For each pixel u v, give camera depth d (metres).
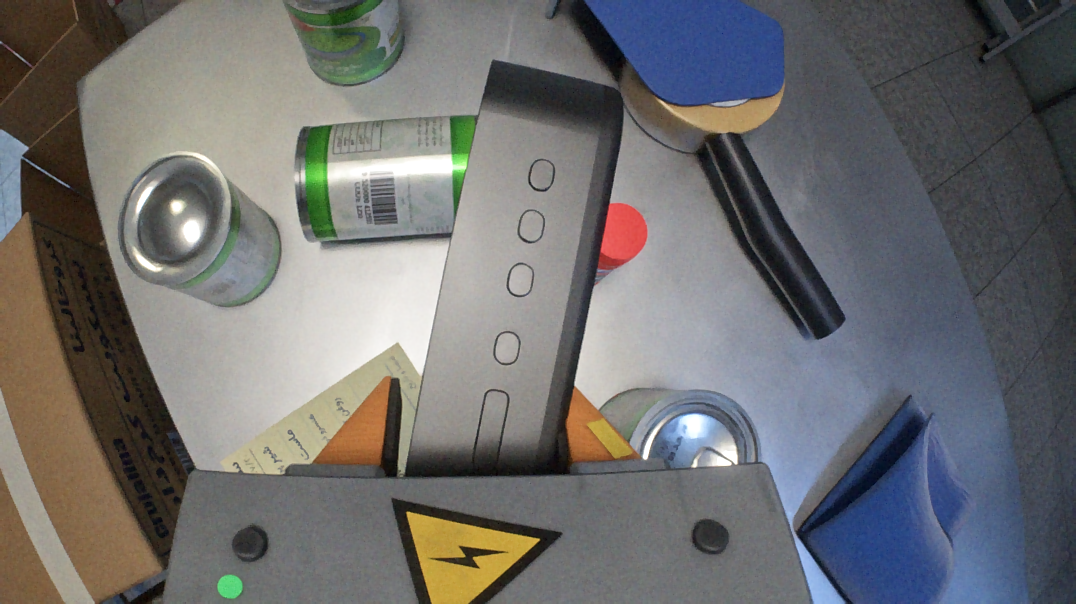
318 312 0.423
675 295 0.450
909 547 0.399
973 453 0.468
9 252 0.404
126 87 0.421
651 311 0.447
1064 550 1.422
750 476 0.118
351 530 0.105
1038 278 1.473
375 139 0.367
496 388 0.153
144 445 0.488
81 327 0.462
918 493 0.410
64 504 0.393
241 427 0.410
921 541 0.402
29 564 0.378
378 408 0.156
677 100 0.406
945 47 1.508
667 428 0.332
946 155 1.456
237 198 0.334
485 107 0.153
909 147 1.440
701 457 0.333
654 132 0.448
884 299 0.469
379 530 0.106
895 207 0.478
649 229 0.452
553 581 0.100
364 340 0.425
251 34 0.436
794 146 0.472
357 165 0.362
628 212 0.332
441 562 0.102
